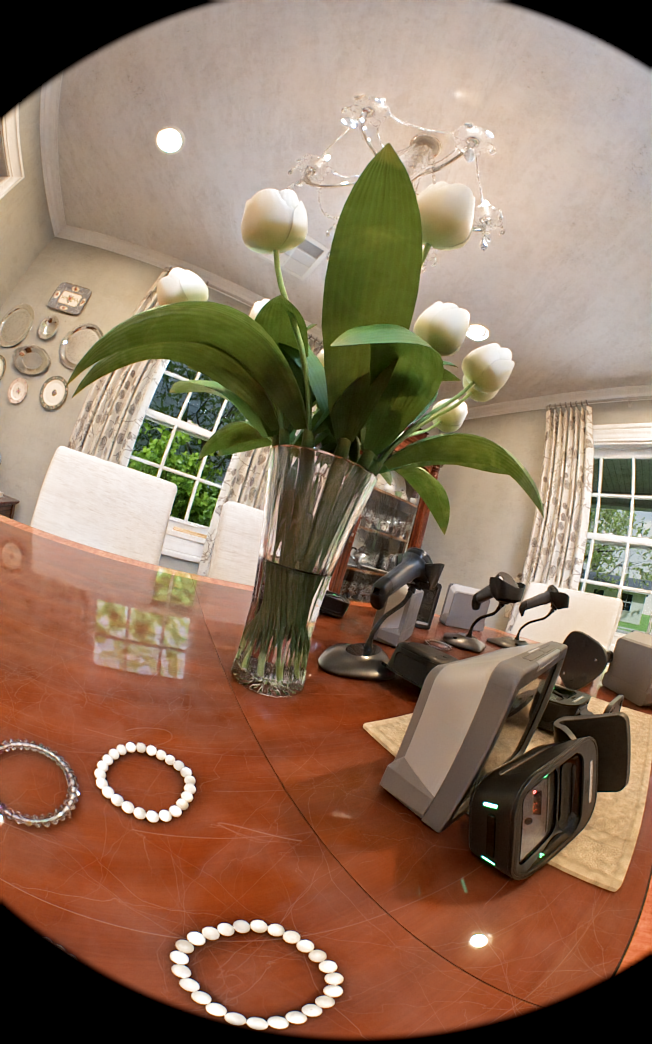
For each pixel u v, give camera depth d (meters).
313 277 1.513
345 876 0.084
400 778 0.162
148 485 0.809
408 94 0.314
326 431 0.445
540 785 0.121
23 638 0.154
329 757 0.207
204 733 0.186
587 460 1.602
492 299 1.332
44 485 0.578
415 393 0.249
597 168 0.343
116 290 1.204
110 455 1.330
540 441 2.058
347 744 0.233
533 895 0.052
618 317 1.009
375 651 0.460
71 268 0.938
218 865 0.070
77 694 0.146
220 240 1.215
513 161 0.501
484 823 0.104
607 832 0.085
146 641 0.292
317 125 0.499
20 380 0.913
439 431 2.995
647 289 0.735
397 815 0.145
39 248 0.675
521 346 1.616
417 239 0.129
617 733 0.141
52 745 0.084
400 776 0.163
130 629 0.299
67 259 0.890
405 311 0.184
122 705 0.168
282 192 0.157
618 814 0.101
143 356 0.217
